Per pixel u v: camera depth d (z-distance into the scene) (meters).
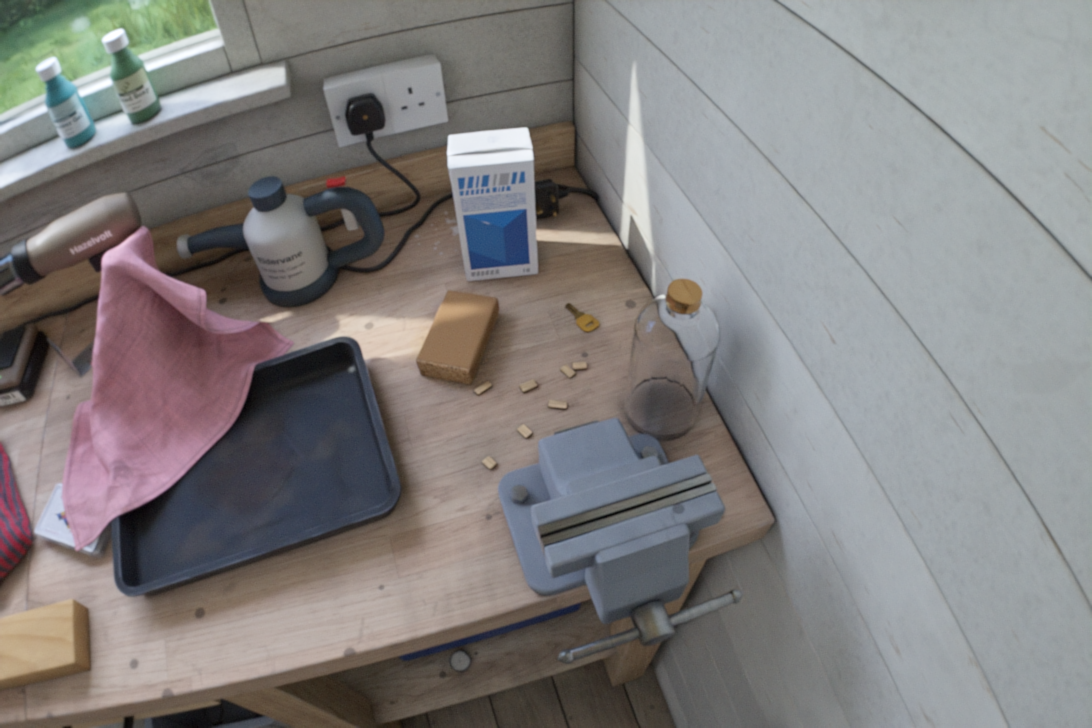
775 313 0.527
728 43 0.464
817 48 0.367
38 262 0.594
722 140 0.525
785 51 0.400
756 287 0.546
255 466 0.656
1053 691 0.289
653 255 0.760
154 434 0.666
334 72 0.730
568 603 0.604
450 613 0.568
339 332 0.764
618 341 0.745
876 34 0.313
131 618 0.558
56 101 0.565
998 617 0.334
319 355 0.712
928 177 0.315
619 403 0.696
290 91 0.729
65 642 0.510
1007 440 0.307
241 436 0.678
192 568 0.556
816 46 0.367
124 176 0.726
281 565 0.595
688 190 0.619
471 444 0.671
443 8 0.709
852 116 0.360
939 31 0.268
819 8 0.350
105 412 0.645
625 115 0.713
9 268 0.582
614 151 0.783
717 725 0.989
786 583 0.630
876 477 0.444
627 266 0.816
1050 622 0.290
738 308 0.590
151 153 0.718
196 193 0.790
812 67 0.379
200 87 0.671
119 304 0.596
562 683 1.360
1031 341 0.275
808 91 0.393
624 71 0.675
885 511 0.438
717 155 0.542
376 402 0.664
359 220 0.750
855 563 0.493
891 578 0.446
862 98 0.345
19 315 0.790
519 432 0.675
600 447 0.581
